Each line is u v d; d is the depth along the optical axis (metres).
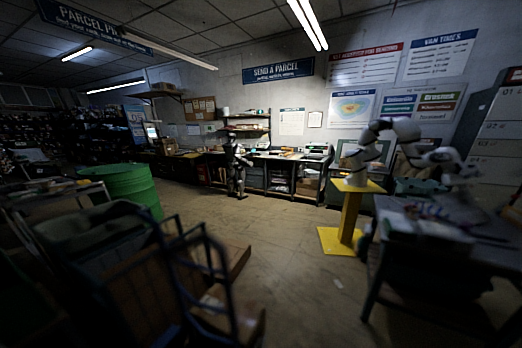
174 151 3.496
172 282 0.716
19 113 5.220
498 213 0.961
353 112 2.472
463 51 1.837
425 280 0.908
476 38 1.773
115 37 1.913
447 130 2.115
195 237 0.373
